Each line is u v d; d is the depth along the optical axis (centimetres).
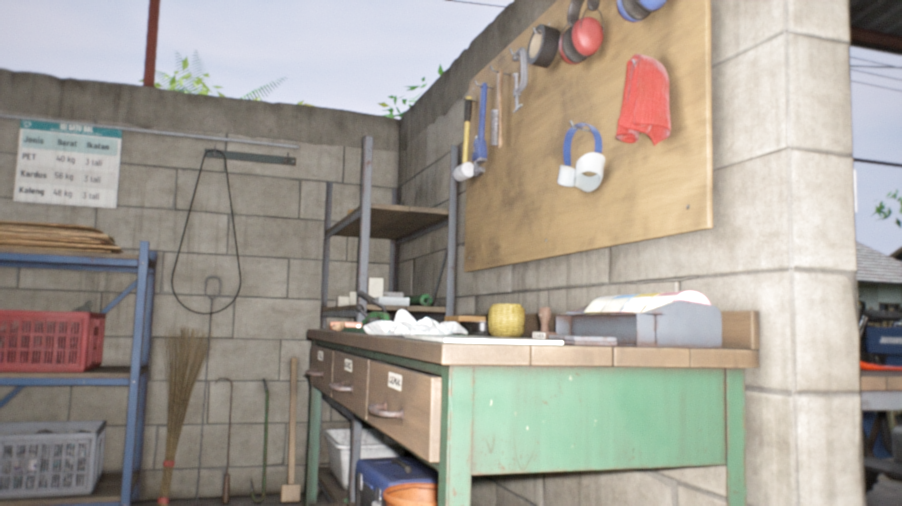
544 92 210.4
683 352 120.8
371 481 224.0
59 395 331.1
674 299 125.8
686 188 143.7
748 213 131.5
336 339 197.8
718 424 124.4
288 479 344.0
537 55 200.6
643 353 118.3
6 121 334.5
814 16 127.7
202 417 339.0
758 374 126.6
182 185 356.5
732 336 130.3
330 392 206.3
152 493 339.8
